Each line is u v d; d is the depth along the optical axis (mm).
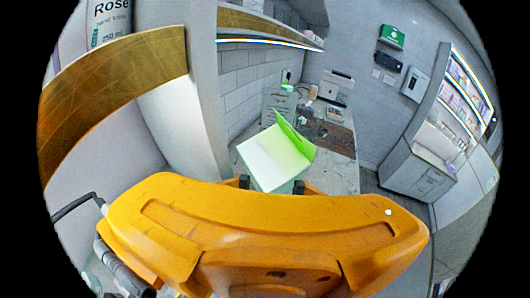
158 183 67
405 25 472
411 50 589
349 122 813
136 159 192
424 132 888
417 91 724
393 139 1217
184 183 77
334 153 568
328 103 1019
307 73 1351
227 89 425
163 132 145
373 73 983
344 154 563
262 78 621
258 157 125
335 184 439
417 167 873
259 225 54
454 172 536
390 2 409
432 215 723
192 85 62
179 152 150
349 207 69
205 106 73
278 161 123
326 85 960
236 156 511
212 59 63
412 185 998
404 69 755
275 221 58
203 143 94
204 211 56
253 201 74
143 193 51
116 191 139
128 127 161
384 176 1285
